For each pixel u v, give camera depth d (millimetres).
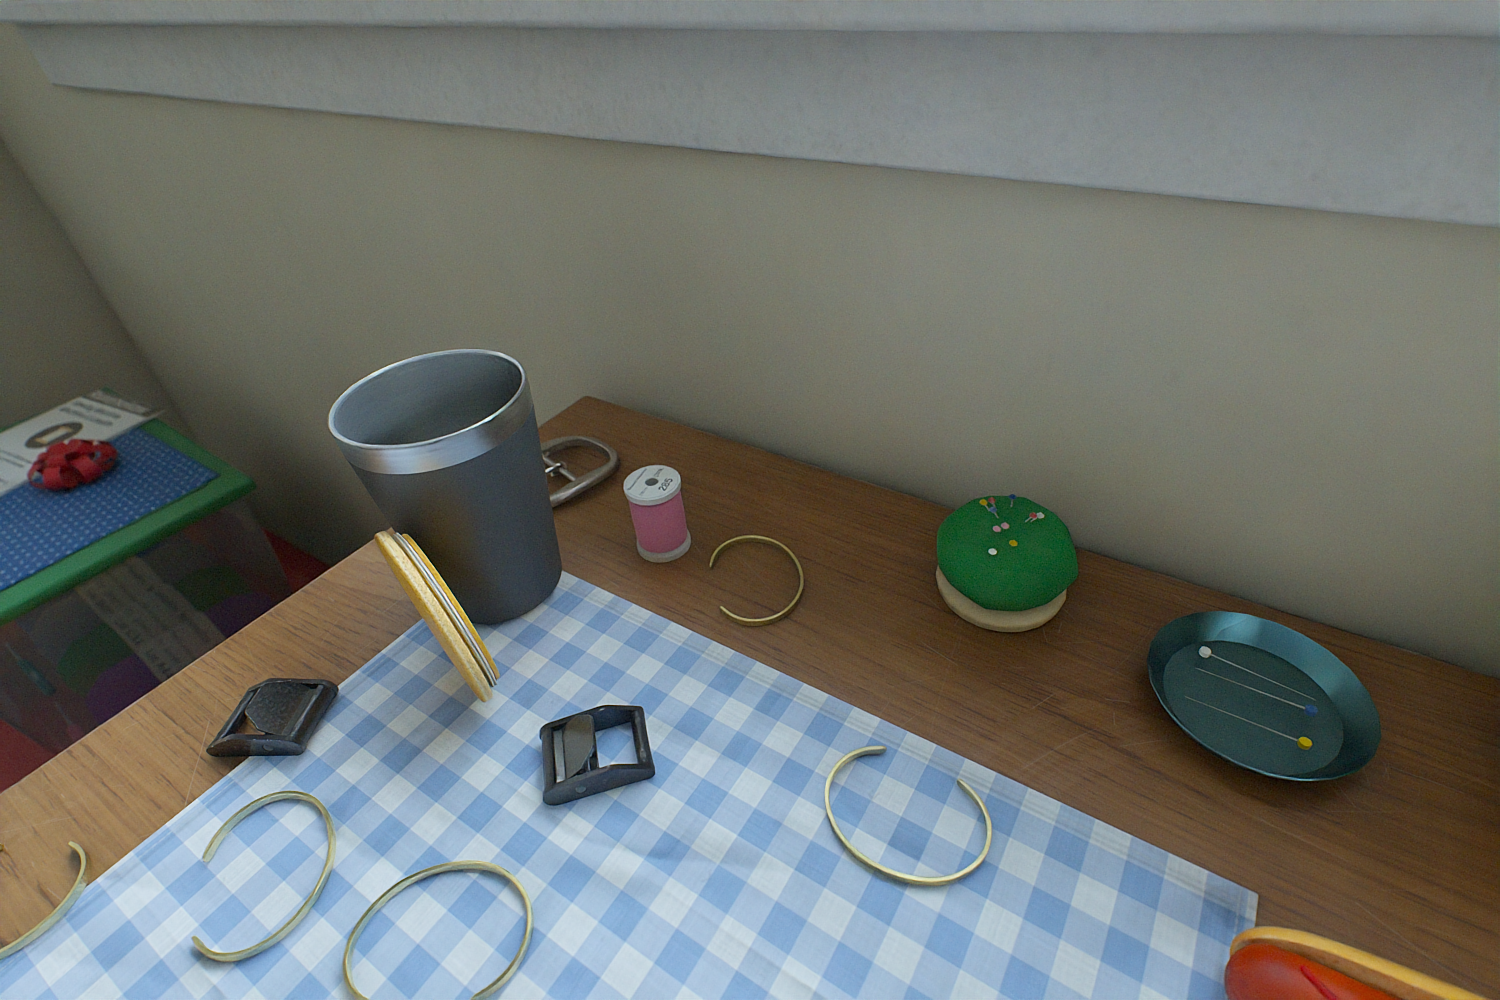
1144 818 280
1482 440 288
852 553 403
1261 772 279
